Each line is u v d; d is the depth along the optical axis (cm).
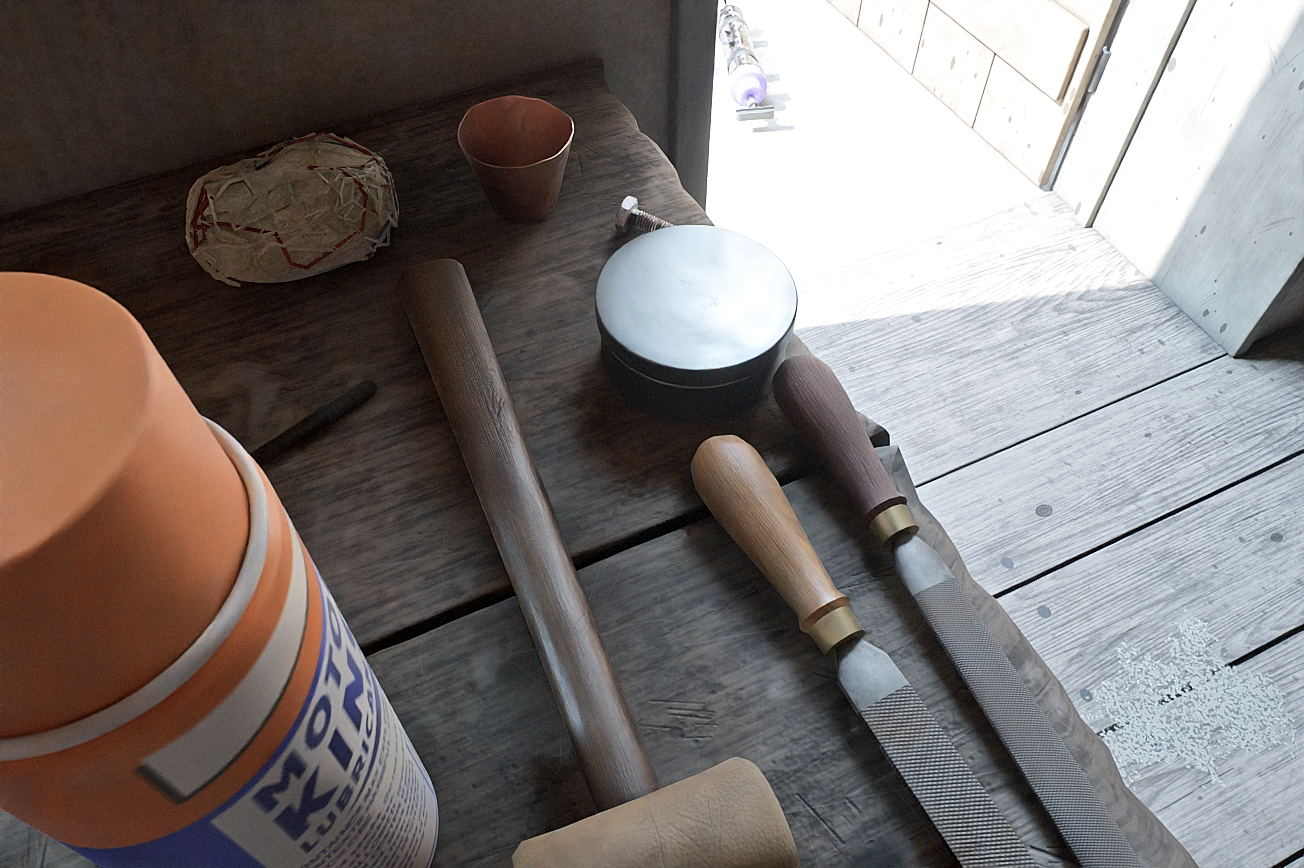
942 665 40.3
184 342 50.3
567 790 37.3
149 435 16.5
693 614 41.6
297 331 50.8
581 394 48.4
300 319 51.3
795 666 40.3
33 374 16.9
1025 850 35.0
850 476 43.3
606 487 45.3
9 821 36.5
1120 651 126.9
